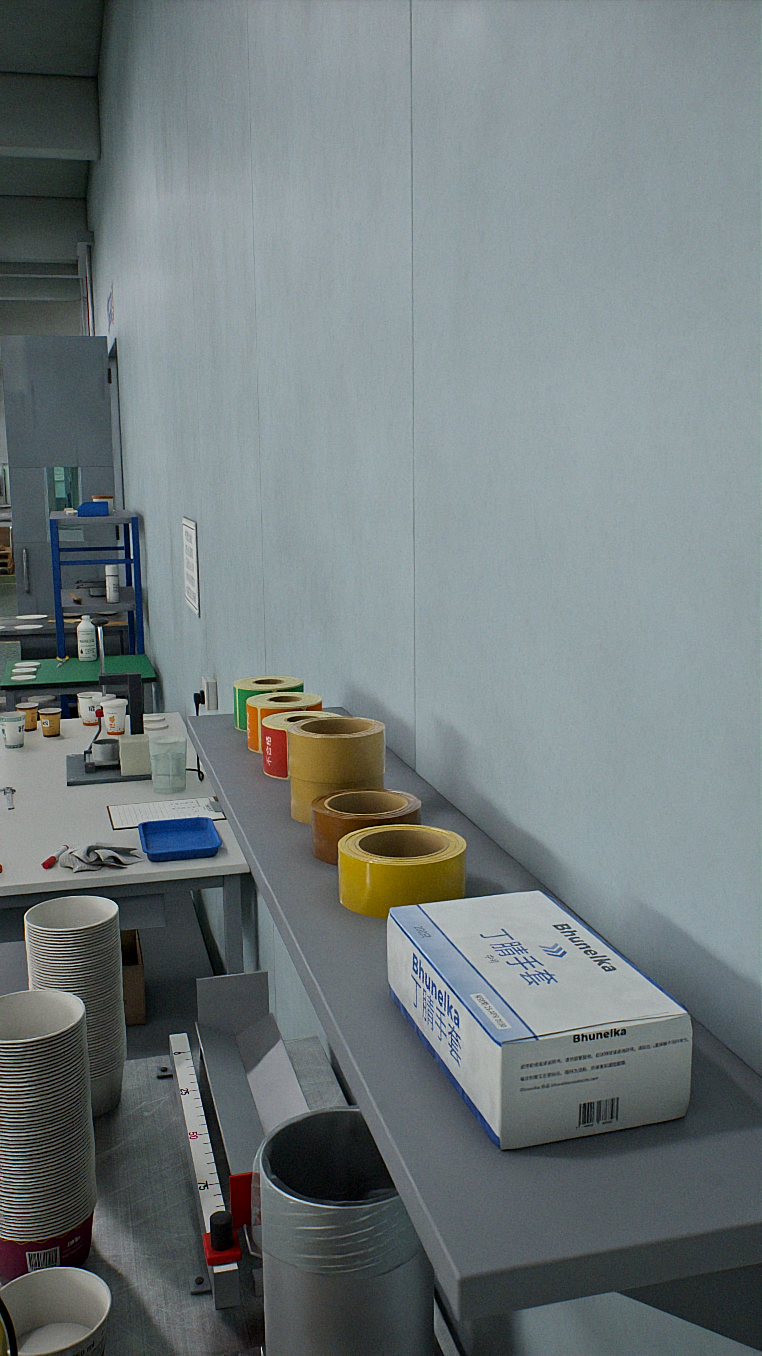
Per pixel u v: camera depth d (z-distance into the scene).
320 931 0.979
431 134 1.270
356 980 0.887
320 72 1.755
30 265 16.457
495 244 1.106
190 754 3.920
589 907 0.986
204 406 3.394
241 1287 1.471
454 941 0.791
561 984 0.725
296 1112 1.752
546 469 1.021
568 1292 0.582
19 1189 1.445
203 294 3.269
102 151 8.505
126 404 7.313
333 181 1.715
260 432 2.469
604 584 0.923
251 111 2.353
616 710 0.915
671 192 0.789
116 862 2.856
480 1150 0.668
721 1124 0.691
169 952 3.836
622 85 0.846
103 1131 1.817
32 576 8.205
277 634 2.408
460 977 0.736
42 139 8.594
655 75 0.800
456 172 1.199
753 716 0.730
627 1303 0.957
